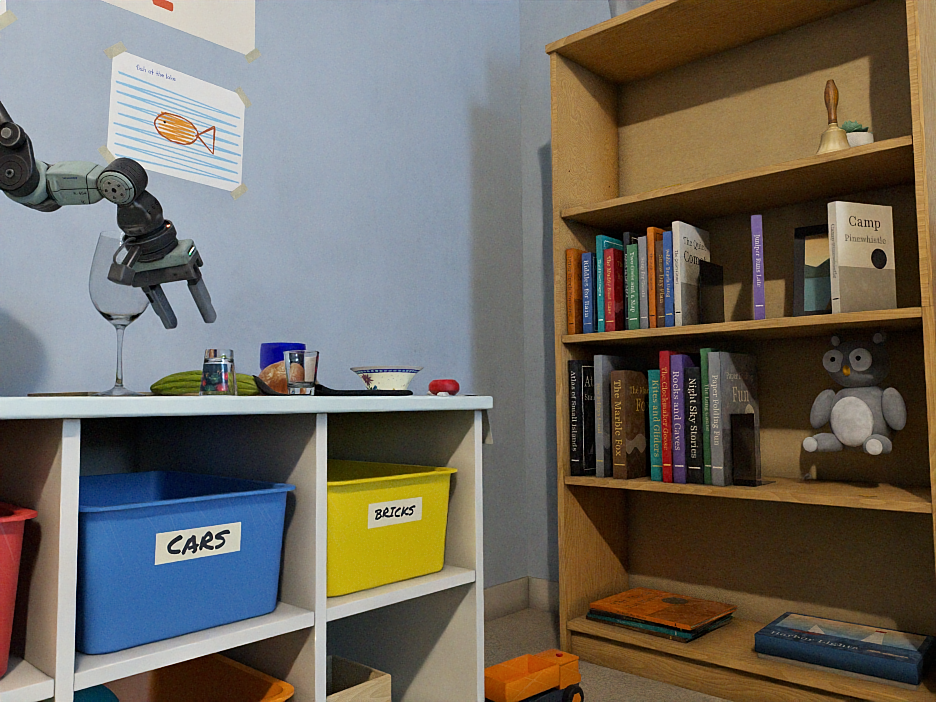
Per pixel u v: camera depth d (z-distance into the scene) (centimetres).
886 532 158.6
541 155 228.3
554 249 184.4
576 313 183.3
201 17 154.9
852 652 139.9
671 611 170.7
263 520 97.3
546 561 220.2
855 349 148.4
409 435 135.0
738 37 180.6
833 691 137.8
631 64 194.7
